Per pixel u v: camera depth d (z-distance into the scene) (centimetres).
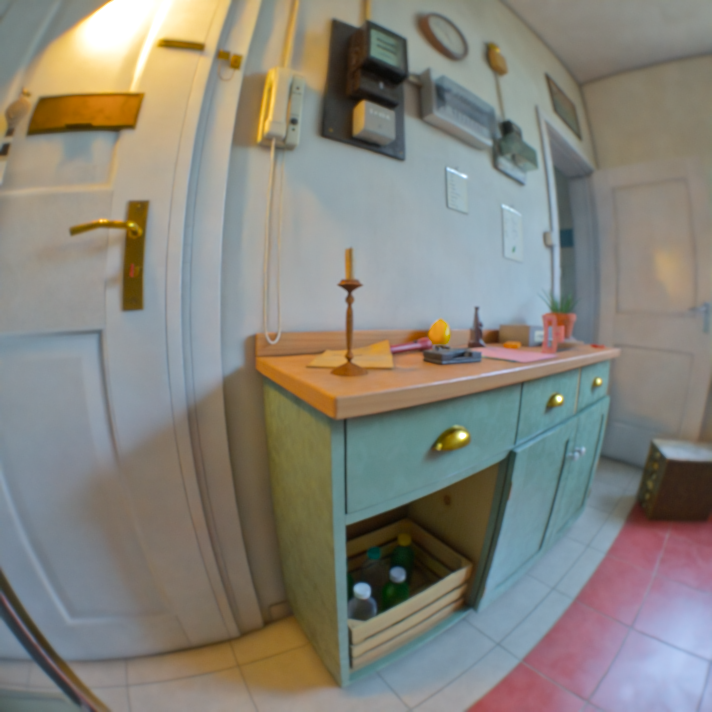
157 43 39.0
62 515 42.5
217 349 60.8
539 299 129.6
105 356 47.4
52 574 39.5
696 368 123.6
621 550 90.7
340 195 73.2
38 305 38.5
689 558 70.6
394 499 48.1
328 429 40.9
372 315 82.4
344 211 74.4
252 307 65.7
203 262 57.0
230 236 61.0
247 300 64.9
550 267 134.0
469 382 48.1
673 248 129.9
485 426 58.5
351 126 70.2
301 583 60.9
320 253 72.6
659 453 109.3
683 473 94.8
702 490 88.7
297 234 68.9
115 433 49.3
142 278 49.3
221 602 63.0
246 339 65.8
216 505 63.2
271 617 75.2
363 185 76.2
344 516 43.2
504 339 105.6
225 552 64.9
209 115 51.5
